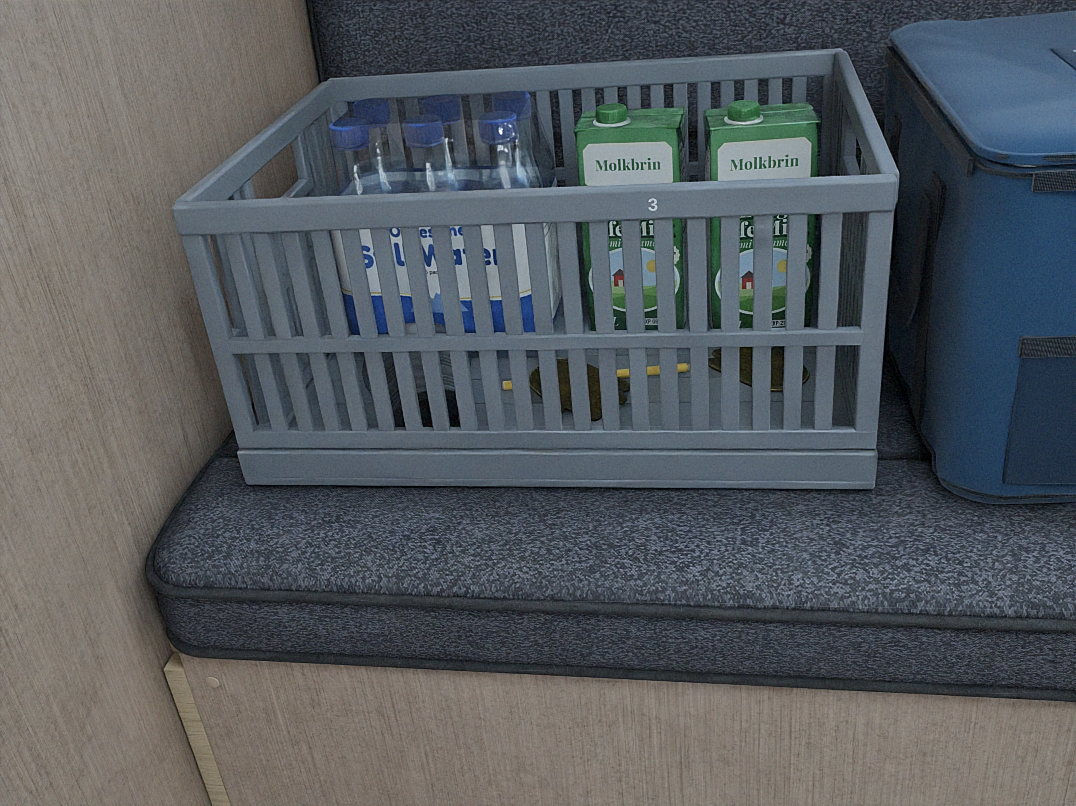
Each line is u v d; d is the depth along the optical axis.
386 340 0.765
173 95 0.872
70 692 0.740
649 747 0.811
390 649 0.786
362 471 0.826
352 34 1.118
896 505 0.757
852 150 0.878
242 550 0.794
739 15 1.045
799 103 0.922
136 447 0.820
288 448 0.831
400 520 0.796
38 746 0.707
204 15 0.922
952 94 0.722
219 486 0.864
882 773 0.787
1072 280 0.651
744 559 0.729
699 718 0.788
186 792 0.896
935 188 0.735
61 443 0.730
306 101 0.960
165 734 0.863
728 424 0.763
